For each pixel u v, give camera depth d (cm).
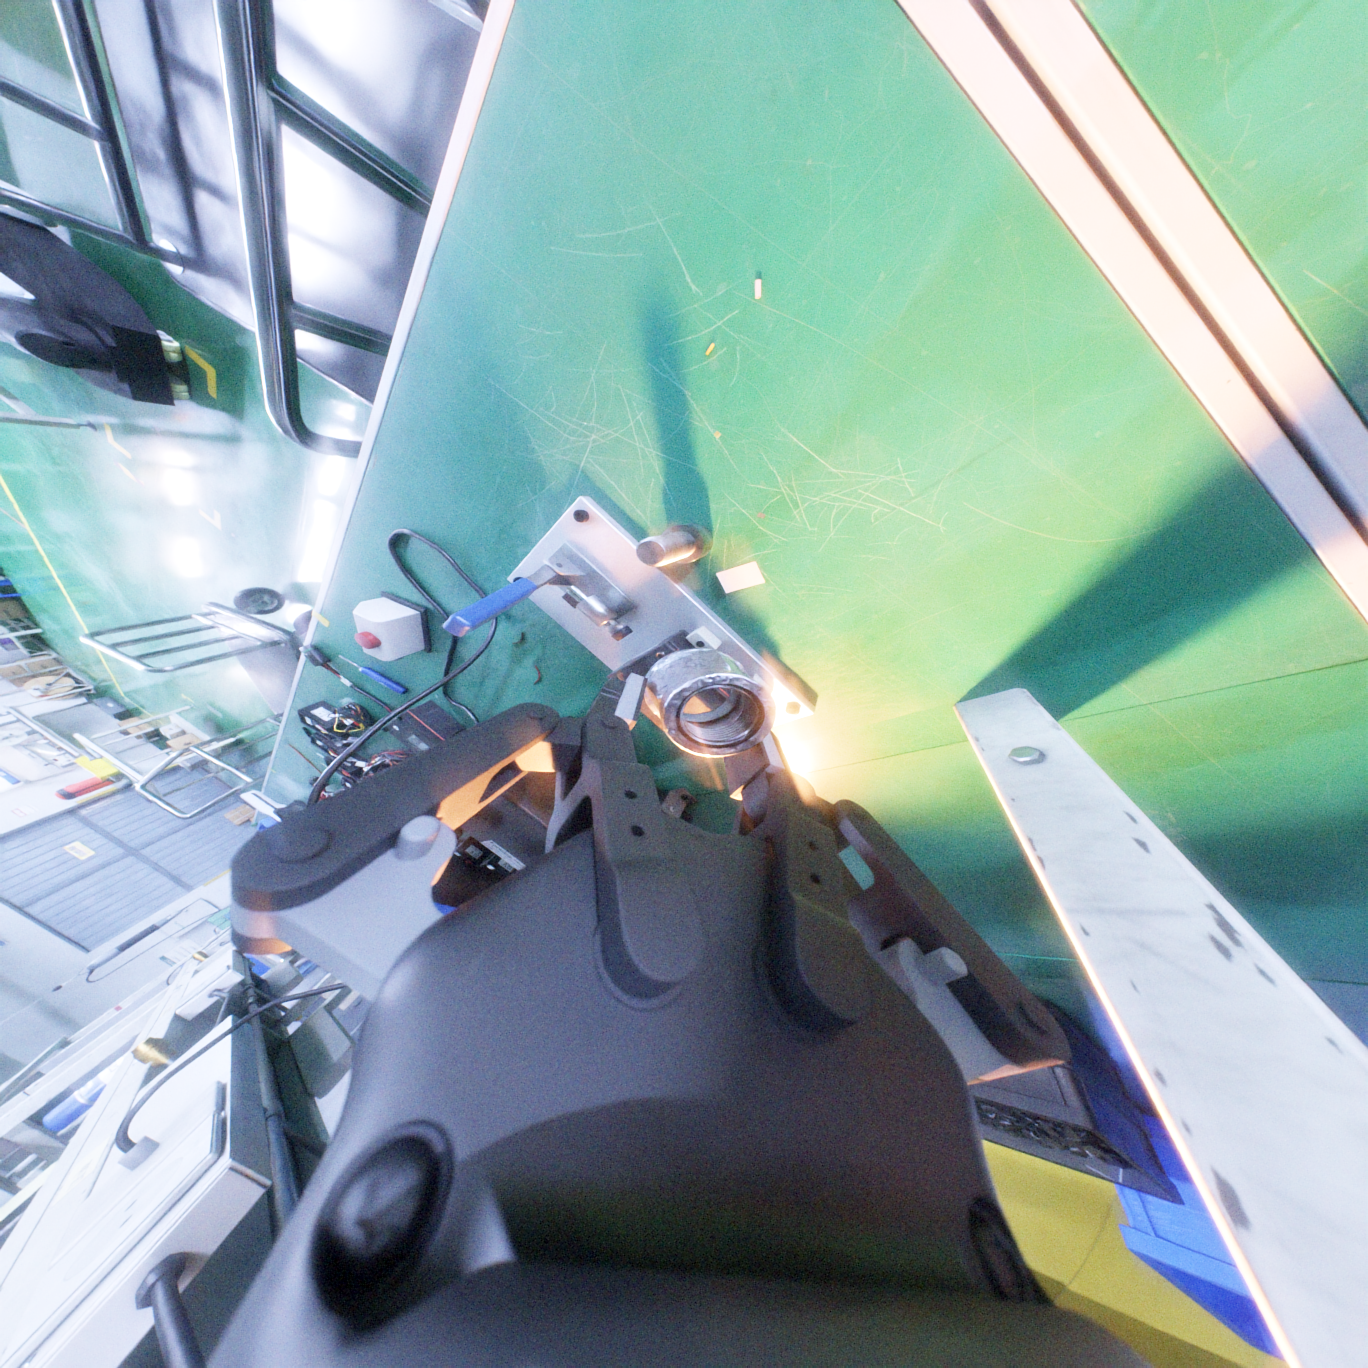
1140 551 17.5
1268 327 13.2
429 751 6.9
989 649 22.2
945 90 12.9
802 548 22.9
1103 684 21.1
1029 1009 6.5
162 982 140.7
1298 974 26.7
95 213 116.2
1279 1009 8.6
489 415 25.5
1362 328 12.6
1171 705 20.5
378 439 30.0
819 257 16.1
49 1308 21.2
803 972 5.1
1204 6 10.8
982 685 23.5
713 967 5.4
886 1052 5.2
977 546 19.7
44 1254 28.0
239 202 33.2
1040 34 11.8
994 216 14.0
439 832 6.2
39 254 112.2
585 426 23.6
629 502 25.3
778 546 23.3
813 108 14.1
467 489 29.6
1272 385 13.8
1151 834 12.8
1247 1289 33.2
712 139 15.4
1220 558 16.7
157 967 523.0
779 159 15.0
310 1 52.2
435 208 20.1
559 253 19.3
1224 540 16.4
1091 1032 38.8
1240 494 15.5
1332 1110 7.4
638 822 6.7
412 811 5.7
